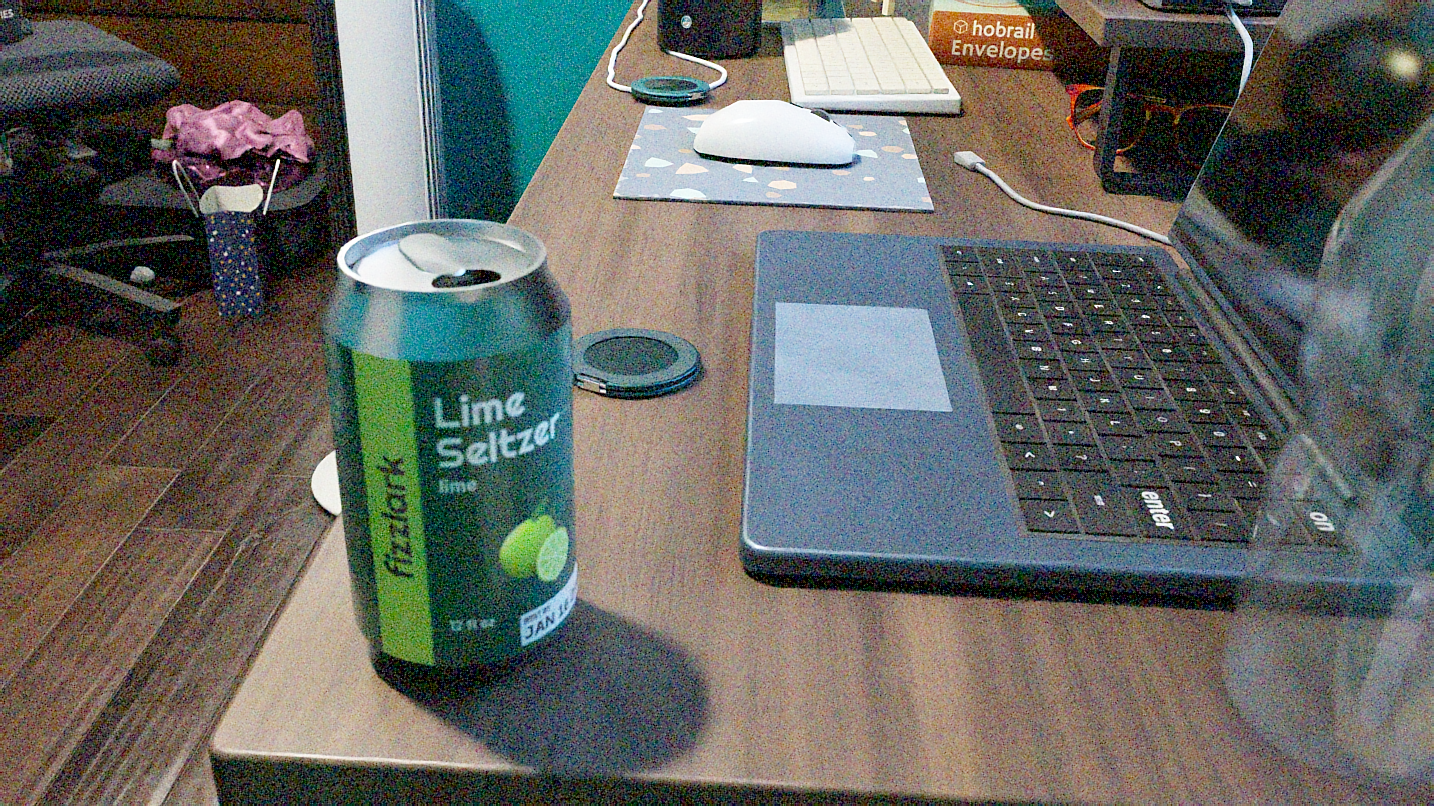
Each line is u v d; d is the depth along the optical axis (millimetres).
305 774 349
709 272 672
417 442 332
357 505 351
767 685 380
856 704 374
